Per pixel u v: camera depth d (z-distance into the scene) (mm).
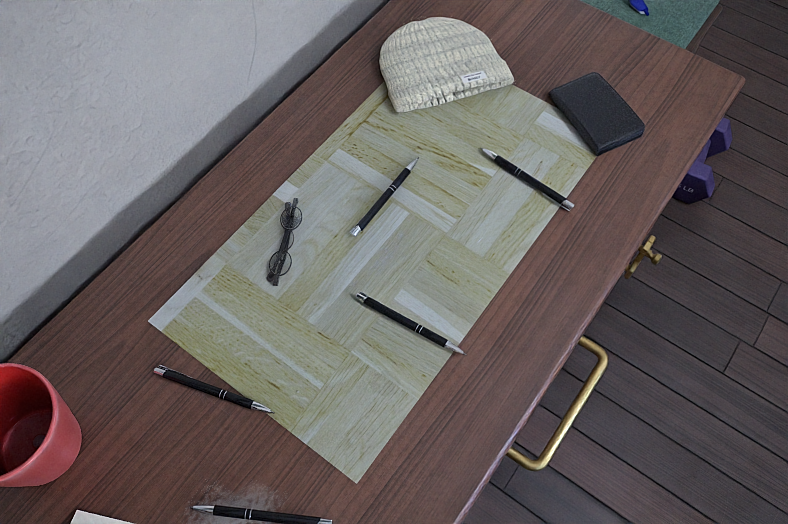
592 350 729
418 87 860
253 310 735
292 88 991
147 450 664
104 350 714
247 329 724
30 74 616
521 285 752
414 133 852
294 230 783
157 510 637
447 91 859
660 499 1120
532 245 776
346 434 671
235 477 652
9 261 716
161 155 828
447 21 924
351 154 836
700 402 1199
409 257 767
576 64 911
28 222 709
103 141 735
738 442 1165
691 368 1229
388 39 909
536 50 923
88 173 742
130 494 644
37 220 717
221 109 878
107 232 822
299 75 988
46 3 591
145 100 755
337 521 633
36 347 715
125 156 776
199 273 756
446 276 755
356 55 918
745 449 1160
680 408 1194
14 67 598
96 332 724
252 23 837
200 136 872
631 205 803
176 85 783
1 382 622
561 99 862
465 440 669
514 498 1121
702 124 862
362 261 764
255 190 812
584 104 856
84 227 783
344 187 812
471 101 878
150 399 689
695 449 1159
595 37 935
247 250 771
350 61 913
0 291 728
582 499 1120
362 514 636
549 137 850
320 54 1005
